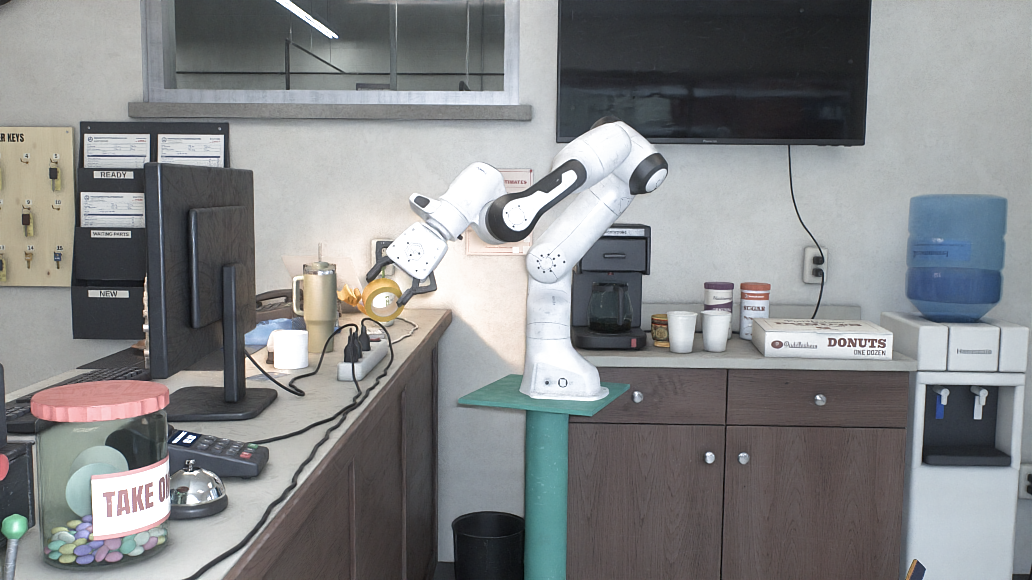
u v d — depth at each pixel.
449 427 3.155
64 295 3.150
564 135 2.968
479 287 3.103
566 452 2.389
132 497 0.979
